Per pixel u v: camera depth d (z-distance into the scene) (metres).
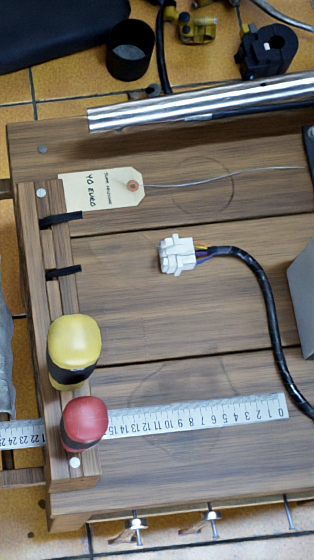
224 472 0.792
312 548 1.197
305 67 1.399
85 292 0.842
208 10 1.431
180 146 0.881
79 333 0.587
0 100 1.395
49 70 1.408
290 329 0.827
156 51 1.404
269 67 1.365
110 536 1.207
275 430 0.801
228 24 1.423
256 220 0.858
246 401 0.808
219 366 0.819
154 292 0.840
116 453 0.799
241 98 0.778
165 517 1.212
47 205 0.769
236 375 0.816
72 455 0.708
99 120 0.791
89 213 0.864
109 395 0.814
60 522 1.030
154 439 0.801
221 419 0.804
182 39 1.400
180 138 0.884
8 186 0.928
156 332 0.829
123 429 0.803
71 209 0.864
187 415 0.806
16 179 0.876
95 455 0.708
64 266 0.753
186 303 0.836
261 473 0.791
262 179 0.870
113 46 1.409
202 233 0.855
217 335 0.827
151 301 0.838
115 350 0.825
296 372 0.816
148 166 0.876
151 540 1.204
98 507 0.786
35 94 1.397
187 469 0.793
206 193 0.867
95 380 0.818
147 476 0.792
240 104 0.782
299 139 0.881
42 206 0.768
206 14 1.429
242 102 0.781
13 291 1.307
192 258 0.827
